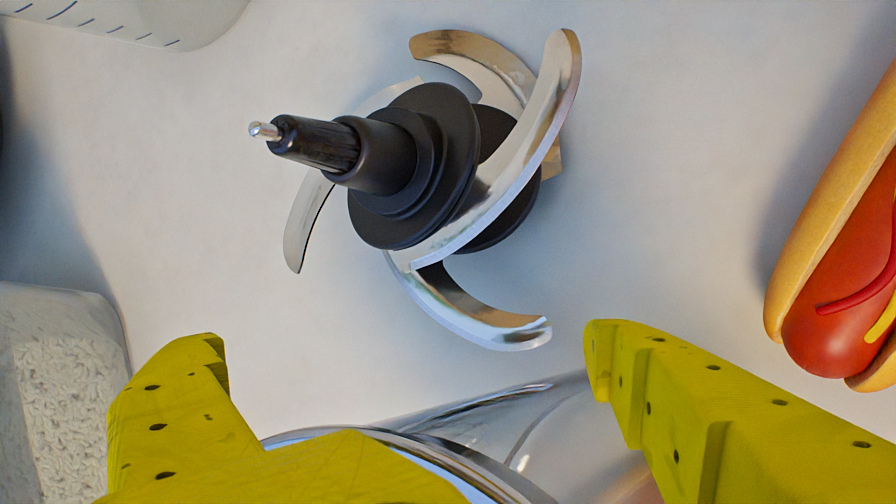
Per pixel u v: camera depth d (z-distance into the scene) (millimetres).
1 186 434
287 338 319
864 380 190
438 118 227
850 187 187
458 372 277
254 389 327
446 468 105
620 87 250
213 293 342
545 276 261
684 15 240
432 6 288
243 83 337
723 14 234
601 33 254
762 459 68
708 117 235
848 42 216
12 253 425
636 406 96
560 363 257
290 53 324
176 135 358
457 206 214
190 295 350
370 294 298
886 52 211
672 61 241
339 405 304
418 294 254
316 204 263
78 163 397
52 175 408
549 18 263
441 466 106
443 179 218
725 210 232
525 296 265
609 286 249
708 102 235
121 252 376
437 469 106
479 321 246
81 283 392
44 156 413
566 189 258
